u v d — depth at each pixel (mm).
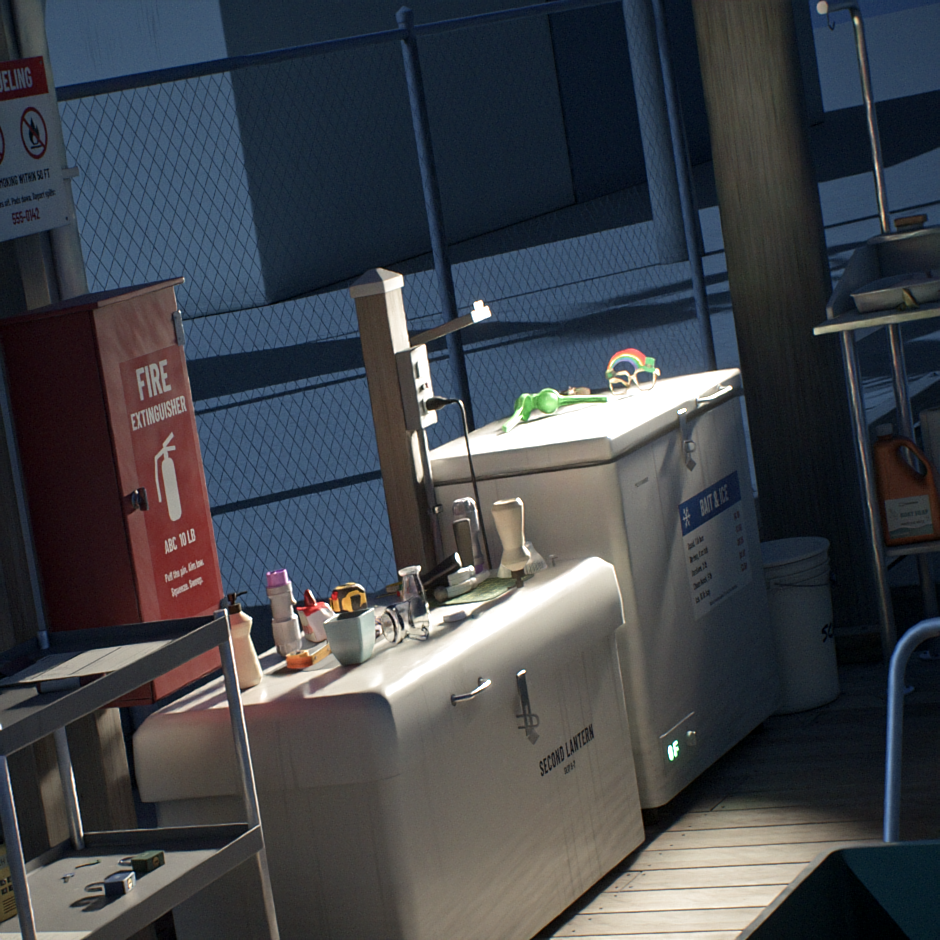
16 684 5062
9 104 5515
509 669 6030
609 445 6678
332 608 6459
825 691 7648
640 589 6766
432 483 6869
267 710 5700
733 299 8278
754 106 8098
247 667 5917
